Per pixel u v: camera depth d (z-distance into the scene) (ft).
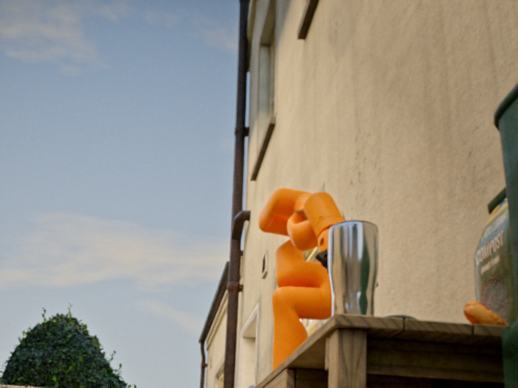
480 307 3.338
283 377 4.210
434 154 6.158
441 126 6.003
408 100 6.907
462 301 5.428
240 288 20.504
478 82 5.231
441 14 6.009
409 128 6.858
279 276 6.232
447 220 5.810
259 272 17.348
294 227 5.398
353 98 9.120
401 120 7.115
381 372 3.224
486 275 3.813
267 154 17.185
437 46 6.114
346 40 9.595
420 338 3.193
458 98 5.628
